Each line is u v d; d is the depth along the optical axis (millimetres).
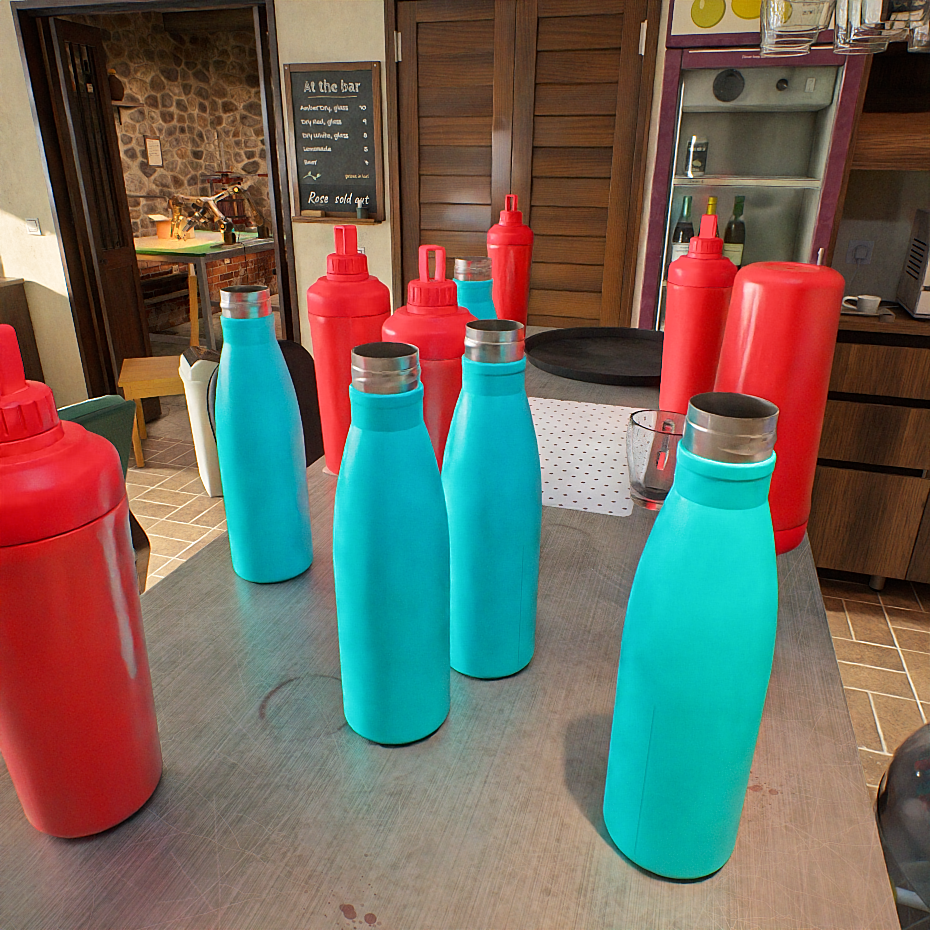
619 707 374
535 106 2885
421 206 3172
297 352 1577
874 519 2606
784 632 583
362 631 435
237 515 617
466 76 2921
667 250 2852
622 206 2915
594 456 913
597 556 690
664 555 331
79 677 360
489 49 2858
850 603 2697
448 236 3182
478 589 495
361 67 2999
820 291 495
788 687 523
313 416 1615
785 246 2722
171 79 7655
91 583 350
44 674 350
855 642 2481
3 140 3684
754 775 448
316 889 377
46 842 401
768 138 2612
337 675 531
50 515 325
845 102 2047
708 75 2283
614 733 385
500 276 1401
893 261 2697
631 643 354
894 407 2452
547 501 794
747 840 406
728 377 542
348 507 413
